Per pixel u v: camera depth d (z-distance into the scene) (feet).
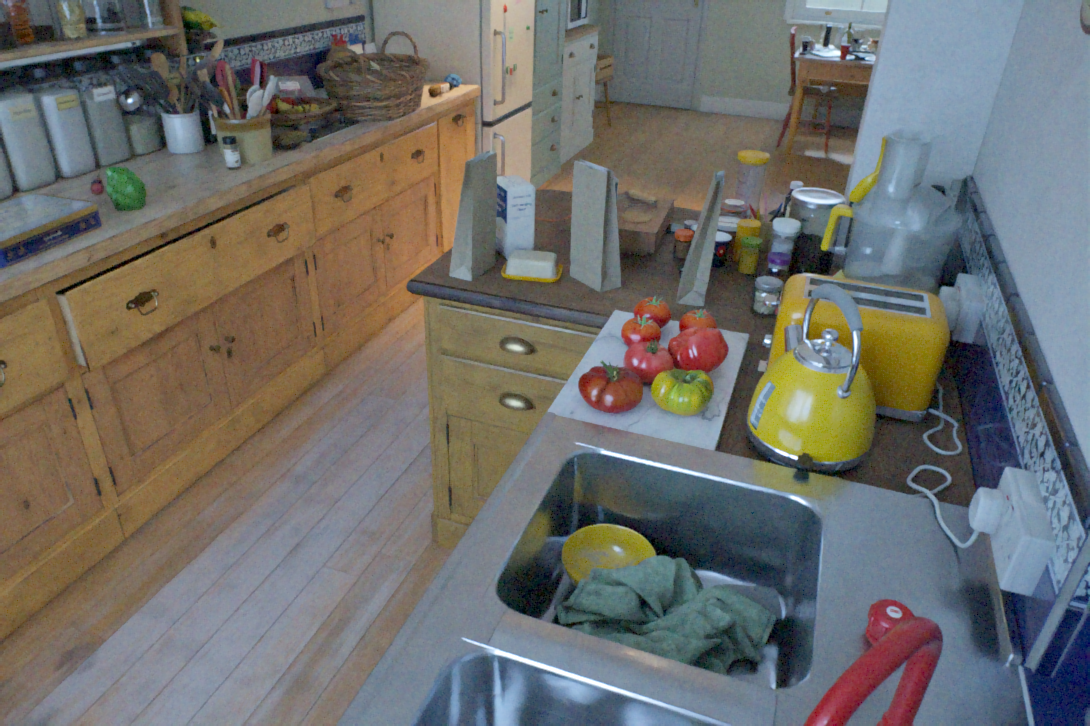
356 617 6.915
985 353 4.566
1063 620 2.842
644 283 6.402
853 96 23.816
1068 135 3.940
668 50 25.030
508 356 6.362
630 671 2.936
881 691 2.910
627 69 25.731
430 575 7.379
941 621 3.213
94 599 6.992
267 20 11.061
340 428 9.405
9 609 6.570
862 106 23.858
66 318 6.554
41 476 6.699
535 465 4.035
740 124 24.053
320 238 9.827
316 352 10.178
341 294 10.573
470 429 6.922
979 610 3.271
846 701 2.050
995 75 5.854
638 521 4.283
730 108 25.126
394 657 2.961
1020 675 2.988
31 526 6.702
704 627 3.640
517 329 6.211
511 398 6.475
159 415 7.858
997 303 4.529
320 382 10.294
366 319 11.180
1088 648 2.860
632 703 2.878
